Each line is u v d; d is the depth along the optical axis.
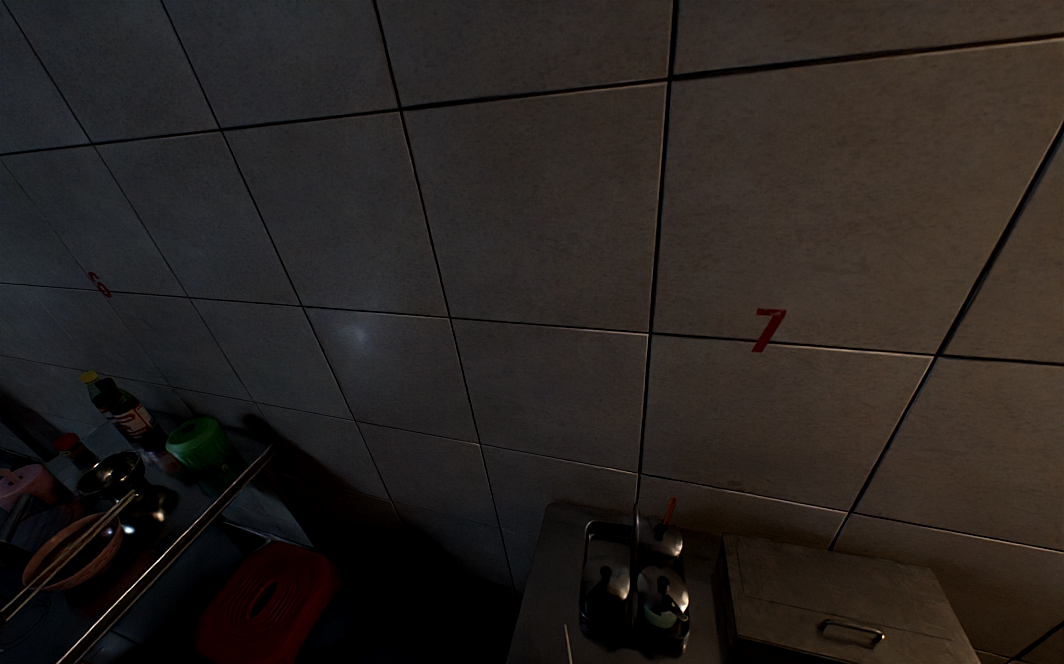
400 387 0.813
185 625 1.437
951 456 0.528
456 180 0.533
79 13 0.572
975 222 0.391
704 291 0.511
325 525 1.348
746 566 0.626
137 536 0.885
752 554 0.638
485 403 0.759
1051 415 0.464
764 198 0.434
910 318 0.454
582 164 0.473
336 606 1.426
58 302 1.071
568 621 0.655
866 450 0.563
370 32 0.466
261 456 1.037
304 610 1.004
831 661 0.529
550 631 0.647
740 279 0.489
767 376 0.548
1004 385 0.462
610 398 0.656
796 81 0.375
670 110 0.418
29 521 0.952
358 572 1.503
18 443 2.038
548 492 0.852
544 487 0.846
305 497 1.272
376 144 0.540
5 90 0.702
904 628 0.541
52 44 0.616
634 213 0.485
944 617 0.546
